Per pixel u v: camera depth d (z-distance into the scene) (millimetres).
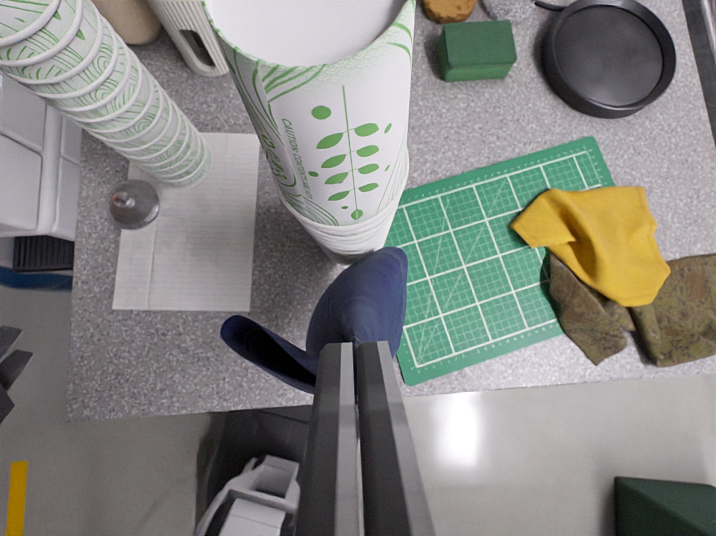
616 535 1201
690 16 529
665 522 1033
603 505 1219
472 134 436
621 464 1242
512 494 1213
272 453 1046
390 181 150
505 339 396
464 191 421
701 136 448
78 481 1167
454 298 400
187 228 404
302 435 1057
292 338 390
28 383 1207
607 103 433
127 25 401
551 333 399
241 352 159
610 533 1207
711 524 967
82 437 1188
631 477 1235
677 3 477
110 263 394
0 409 374
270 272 400
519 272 408
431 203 417
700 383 1297
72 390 373
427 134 433
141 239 400
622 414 1269
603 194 419
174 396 376
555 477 1227
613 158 438
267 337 184
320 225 176
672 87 457
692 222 429
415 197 417
